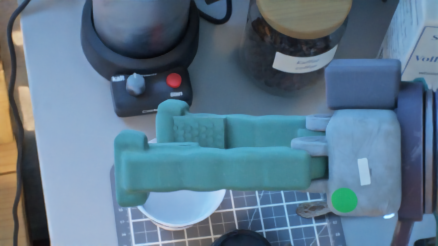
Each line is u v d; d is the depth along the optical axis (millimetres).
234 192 1088
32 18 1161
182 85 1102
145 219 1066
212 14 1183
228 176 515
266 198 1088
